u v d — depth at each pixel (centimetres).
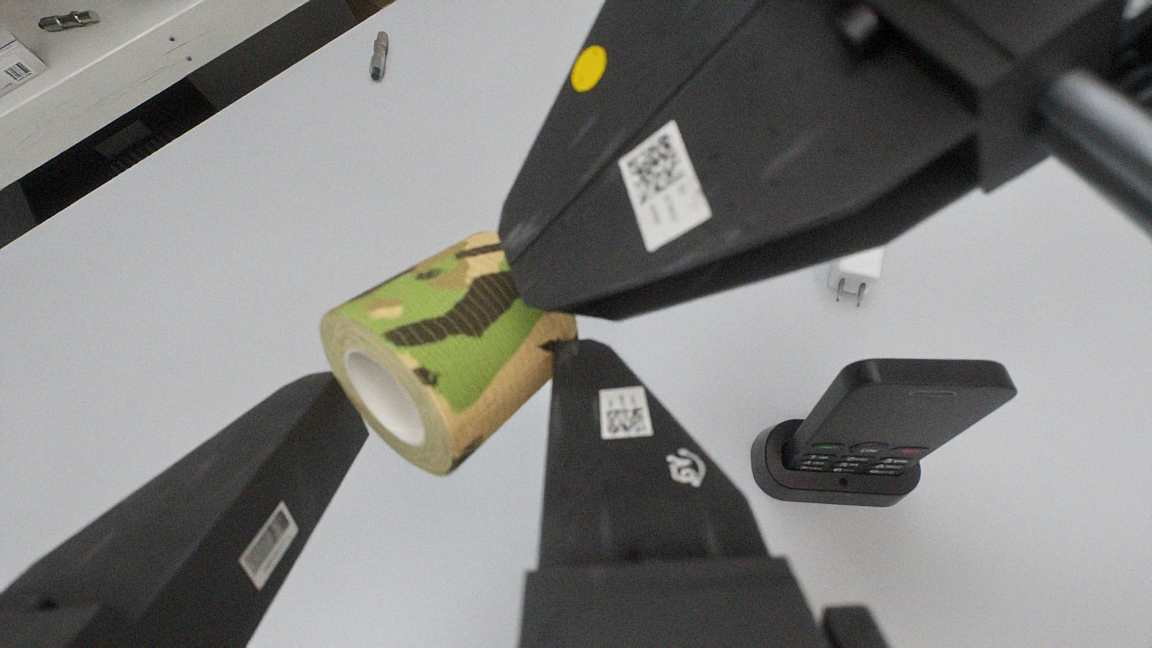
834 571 25.0
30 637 6.5
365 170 45.9
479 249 12.5
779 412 29.3
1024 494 25.4
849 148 5.9
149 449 34.6
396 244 40.7
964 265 32.1
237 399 35.6
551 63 49.6
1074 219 32.5
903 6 5.1
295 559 10.7
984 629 23.0
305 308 38.8
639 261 8.0
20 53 53.5
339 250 41.3
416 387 10.0
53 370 39.6
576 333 13.5
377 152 46.9
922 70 5.5
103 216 48.5
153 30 57.2
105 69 56.2
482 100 48.4
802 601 5.3
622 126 8.5
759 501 27.1
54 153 57.2
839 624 5.6
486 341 10.9
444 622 26.5
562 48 50.6
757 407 29.6
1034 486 25.5
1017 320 29.8
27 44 60.0
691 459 8.3
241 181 47.9
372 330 9.9
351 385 12.6
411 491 30.3
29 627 6.6
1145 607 22.5
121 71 57.3
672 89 7.8
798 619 5.1
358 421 14.0
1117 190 5.3
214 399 35.9
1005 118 5.3
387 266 39.6
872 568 24.8
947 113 5.3
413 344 9.9
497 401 11.3
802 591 5.4
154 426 35.5
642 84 8.3
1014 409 27.4
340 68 55.1
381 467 31.4
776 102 6.6
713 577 5.7
